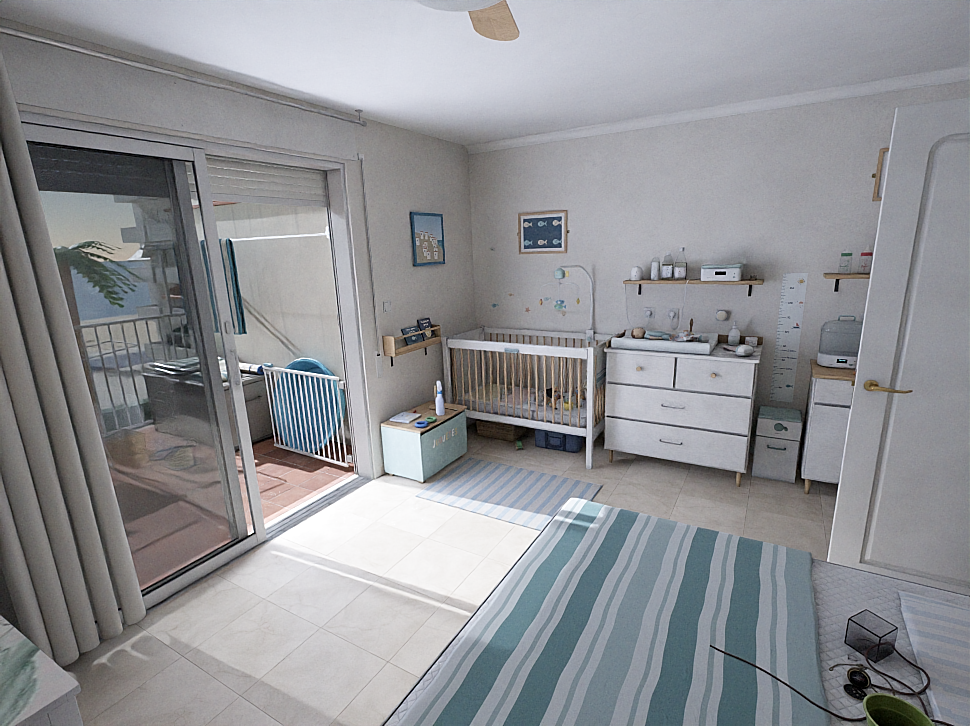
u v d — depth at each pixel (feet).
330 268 13.098
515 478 11.822
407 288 12.480
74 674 6.714
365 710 6.028
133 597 7.114
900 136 6.156
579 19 6.374
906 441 6.831
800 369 11.280
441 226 13.313
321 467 12.875
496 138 13.275
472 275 15.048
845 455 7.230
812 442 10.226
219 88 7.986
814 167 10.324
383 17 6.116
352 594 8.072
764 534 9.271
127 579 7.021
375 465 12.066
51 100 6.178
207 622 7.575
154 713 6.094
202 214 8.047
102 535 6.828
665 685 3.990
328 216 10.854
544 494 11.015
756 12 6.365
